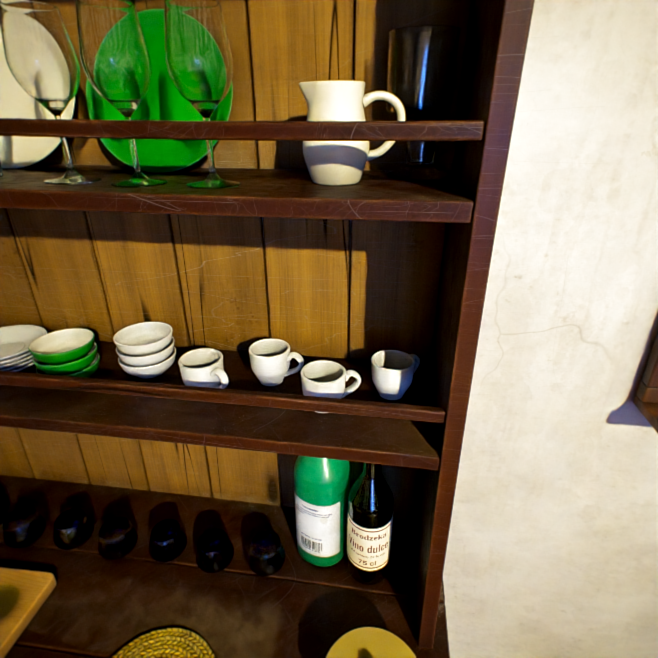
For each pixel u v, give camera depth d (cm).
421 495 77.8
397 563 82.2
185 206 45.8
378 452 55.6
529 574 94.7
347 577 79.8
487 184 40.3
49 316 82.1
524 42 35.6
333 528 77.2
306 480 73.6
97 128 43.9
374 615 73.9
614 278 66.7
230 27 58.2
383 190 47.3
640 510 83.4
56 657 69.2
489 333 73.4
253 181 53.6
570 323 70.6
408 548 84.9
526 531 89.9
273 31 57.7
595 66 56.4
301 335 75.8
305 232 68.1
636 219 62.9
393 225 65.6
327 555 79.7
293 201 43.9
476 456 84.2
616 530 86.2
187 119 60.3
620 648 99.6
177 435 59.4
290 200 43.9
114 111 61.4
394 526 89.3
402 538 86.8
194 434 58.9
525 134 60.6
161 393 56.8
